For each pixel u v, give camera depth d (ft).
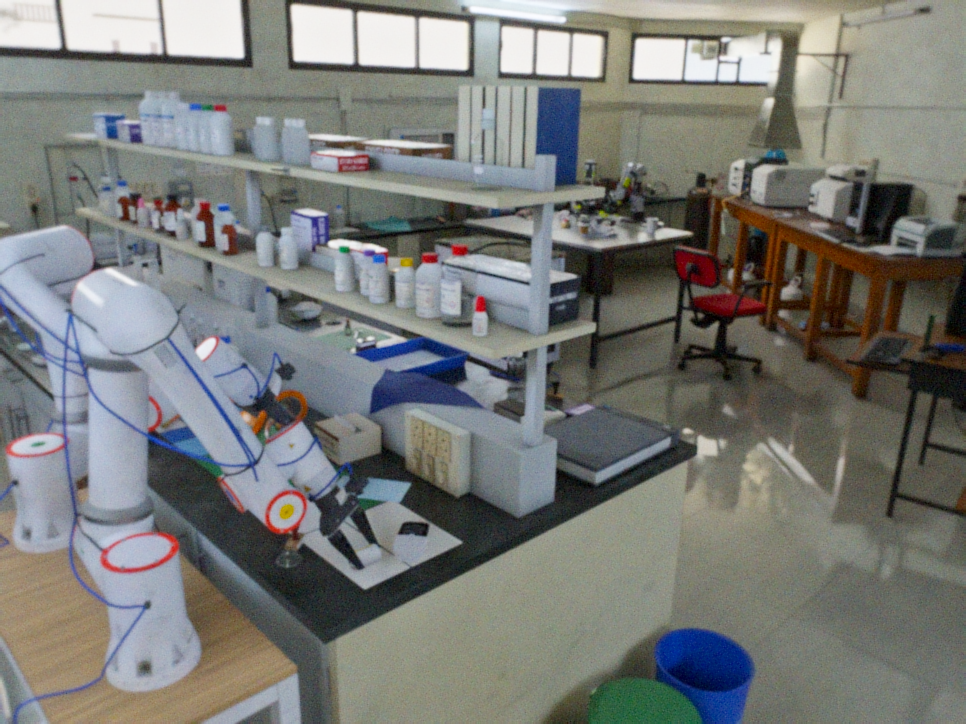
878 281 15.627
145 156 16.786
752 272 25.023
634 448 6.643
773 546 10.848
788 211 21.975
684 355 17.881
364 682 4.945
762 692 8.153
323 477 4.960
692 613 9.390
